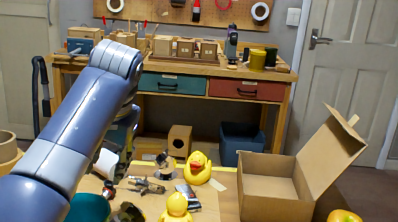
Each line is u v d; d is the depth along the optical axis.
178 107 2.681
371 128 2.736
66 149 0.382
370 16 2.420
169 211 0.675
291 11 2.401
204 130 2.748
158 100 2.662
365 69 2.558
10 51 2.565
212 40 2.079
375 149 2.792
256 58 1.909
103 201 0.598
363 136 2.762
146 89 1.990
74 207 0.613
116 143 0.580
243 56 2.143
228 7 2.353
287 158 0.894
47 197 0.344
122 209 0.695
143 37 2.029
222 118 2.709
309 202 0.708
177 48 1.979
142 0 2.374
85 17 2.445
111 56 0.476
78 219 0.625
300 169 0.836
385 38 2.477
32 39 2.531
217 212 0.758
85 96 0.425
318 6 2.400
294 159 0.894
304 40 2.486
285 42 2.490
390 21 2.434
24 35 2.522
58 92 2.012
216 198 0.807
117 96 0.454
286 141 2.776
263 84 1.971
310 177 0.771
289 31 2.462
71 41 1.961
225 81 1.967
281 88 1.978
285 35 2.472
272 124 2.722
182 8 2.389
